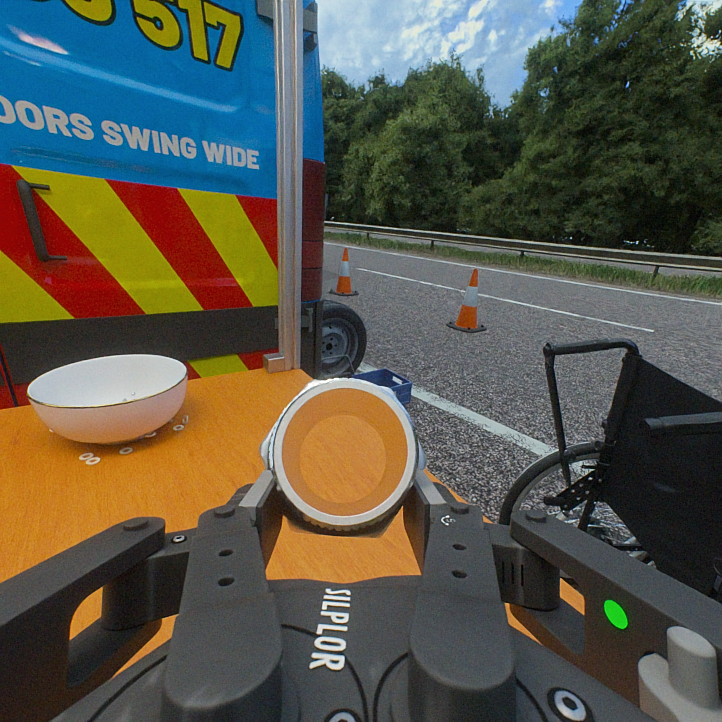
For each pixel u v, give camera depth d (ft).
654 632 0.205
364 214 115.255
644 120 67.208
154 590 0.273
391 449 0.502
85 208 3.321
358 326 8.655
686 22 63.360
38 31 2.908
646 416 3.036
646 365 3.056
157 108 3.375
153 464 1.752
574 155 74.514
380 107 121.366
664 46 62.924
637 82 68.315
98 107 3.156
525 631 1.160
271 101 3.909
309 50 4.018
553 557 0.267
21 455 1.751
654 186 67.377
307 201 4.462
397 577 0.234
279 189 2.506
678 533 2.740
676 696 0.181
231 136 3.781
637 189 70.374
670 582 0.227
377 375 9.061
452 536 0.242
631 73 66.975
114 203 3.425
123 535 0.272
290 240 2.582
